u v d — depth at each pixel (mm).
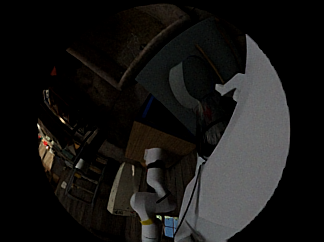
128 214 1374
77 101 832
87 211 956
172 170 1755
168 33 191
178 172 1603
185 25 162
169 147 531
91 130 1276
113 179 2281
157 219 258
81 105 880
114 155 2219
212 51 167
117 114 1269
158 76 238
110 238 700
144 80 245
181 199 1161
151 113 1002
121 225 1314
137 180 2287
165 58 198
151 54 272
